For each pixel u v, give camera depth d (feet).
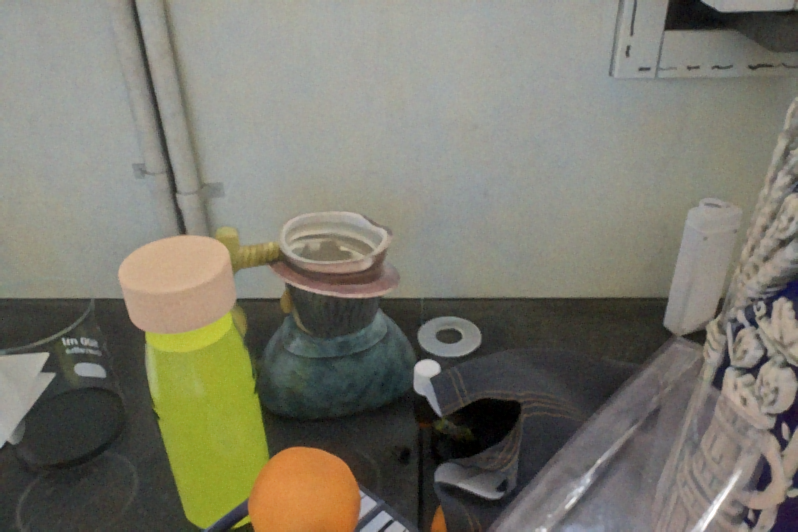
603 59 1.838
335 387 1.744
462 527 1.237
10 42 1.879
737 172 1.993
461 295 2.263
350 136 1.984
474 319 2.153
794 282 0.800
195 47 1.866
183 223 2.161
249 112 1.958
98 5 1.818
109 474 1.669
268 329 2.142
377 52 1.853
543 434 1.456
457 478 1.417
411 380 1.858
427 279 2.235
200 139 2.008
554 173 2.019
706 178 2.007
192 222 2.072
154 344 1.278
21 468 1.694
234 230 1.604
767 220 0.844
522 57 1.844
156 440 1.759
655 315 2.143
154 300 1.184
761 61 1.779
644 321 2.118
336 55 1.862
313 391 1.742
